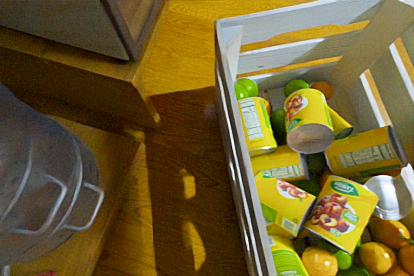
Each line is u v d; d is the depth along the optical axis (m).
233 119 0.402
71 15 0.352
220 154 0.656
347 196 0.441
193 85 0.719
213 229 0.603
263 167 0.543
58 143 0.469
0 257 0.419
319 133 0.475
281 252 0.464
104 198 0.598
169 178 0.644
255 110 0.507
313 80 0.678
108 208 0.591
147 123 0.664
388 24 0.487
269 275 0.325
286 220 0.457
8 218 0.371
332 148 0.524
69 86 0.589
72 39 0.407
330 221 0.437
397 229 0.527
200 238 0.599
